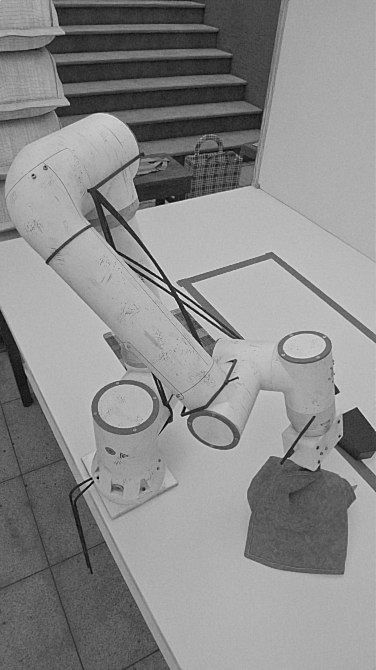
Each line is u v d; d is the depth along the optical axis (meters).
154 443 0.785
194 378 0.596
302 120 1.647
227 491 0.887
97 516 1.424
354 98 1.429
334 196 1.638
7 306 1.270
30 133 1.759
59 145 0.553
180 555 0.787
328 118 1.544
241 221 1.735
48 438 1.901
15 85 1.595
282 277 1.464
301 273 1.489
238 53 4.538
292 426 0.739
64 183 0.540
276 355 0.664
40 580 1.475
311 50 1.506
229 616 0.716
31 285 1.350
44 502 1.685
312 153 1.659
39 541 1.573
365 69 1.359
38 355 1.134
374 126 1.402
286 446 0.740
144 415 0.740
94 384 1.074
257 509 0.816
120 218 0.602
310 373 0.631
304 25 1.493
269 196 1.924
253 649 0.681
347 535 0.795
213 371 0.611
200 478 0.905
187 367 0.592
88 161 0.572
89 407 1.022
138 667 1.306
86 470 0.897
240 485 0.898
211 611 0.721
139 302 0.569
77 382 1.075
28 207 0.526
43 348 1.154
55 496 1.707
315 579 0.767
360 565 0.789
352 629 0.708
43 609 1.408
